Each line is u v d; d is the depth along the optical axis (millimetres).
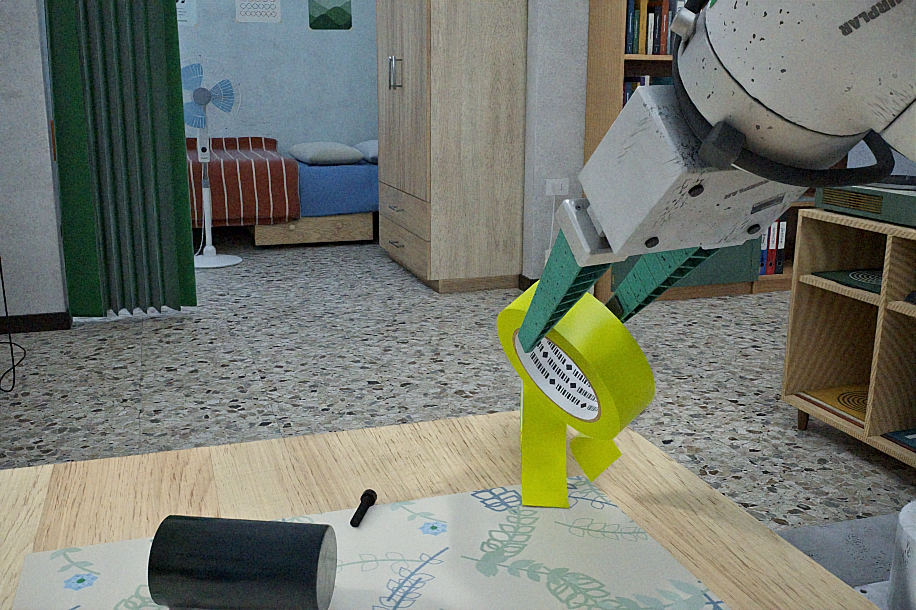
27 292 3627
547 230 4310
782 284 4446
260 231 5403
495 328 3752
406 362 3292
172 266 3821
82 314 3743
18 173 3516
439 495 592
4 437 2572
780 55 295
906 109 281
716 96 320
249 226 5815
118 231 3808
